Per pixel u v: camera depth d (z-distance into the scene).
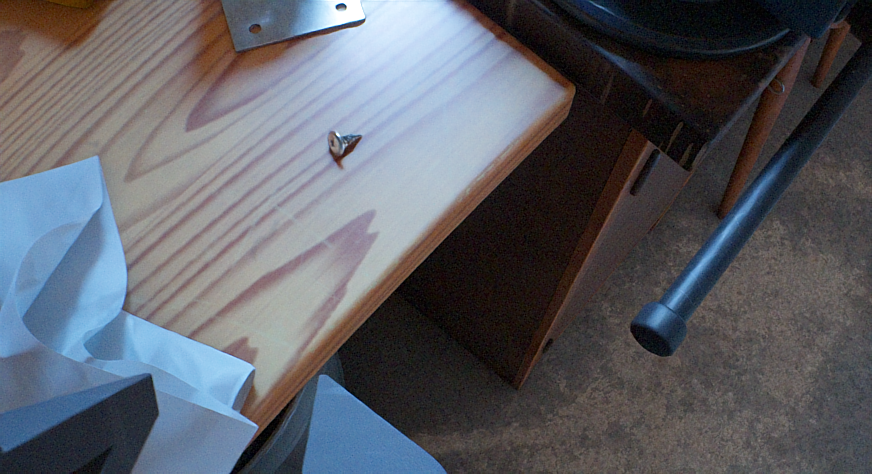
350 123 0.301
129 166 0.269
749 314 1.162
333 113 0.300
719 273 0.247
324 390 0.131
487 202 0.572
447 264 0.765
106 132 0.270
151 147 0.274
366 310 0.295
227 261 0.270
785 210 1.239
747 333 1.151
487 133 0.317
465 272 0.748
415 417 0.975
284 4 0.305
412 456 0.100
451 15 0.329
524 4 0.319
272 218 0.280
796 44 0.351
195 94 0.285
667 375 1.094
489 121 0.319
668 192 0.842
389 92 0.310
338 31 0.311
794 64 0.895
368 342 0.986
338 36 0.311
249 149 0.285
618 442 1.044
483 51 0.328
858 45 1.407
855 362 1.192
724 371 1.121
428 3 0.328
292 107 0.295
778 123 1.290
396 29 0.319
